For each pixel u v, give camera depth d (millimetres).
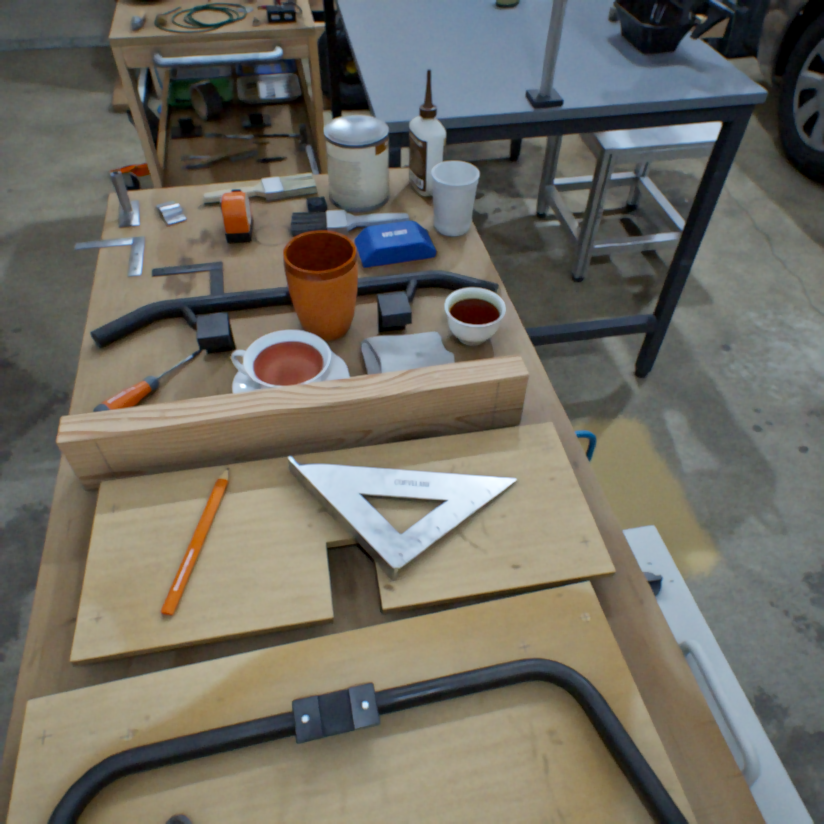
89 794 522
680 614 896
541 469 756
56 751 555
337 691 562
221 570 667
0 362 1980
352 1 1708
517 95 1340
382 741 562
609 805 533
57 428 1810
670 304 1763
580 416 1860
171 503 720
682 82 1388
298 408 738
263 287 1026
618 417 1859
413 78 1391
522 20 1628
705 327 2122
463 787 539
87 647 613
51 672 629
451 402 782
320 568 669
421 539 680
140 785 539
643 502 1666
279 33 1491
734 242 2444
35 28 3778
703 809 559
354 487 723
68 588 686
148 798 533
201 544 682
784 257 2383
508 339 951
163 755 537
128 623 629
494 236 2457
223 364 910
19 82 3302
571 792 538
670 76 1408
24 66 3432
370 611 672
